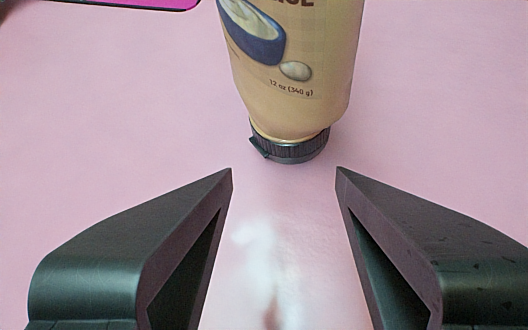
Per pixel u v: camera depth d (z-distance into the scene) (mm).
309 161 253
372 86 275
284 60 159
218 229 130
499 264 71
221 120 275
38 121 290
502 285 69
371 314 112
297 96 176
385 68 281
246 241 232
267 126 215
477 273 70
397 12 305
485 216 226
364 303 210
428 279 74
